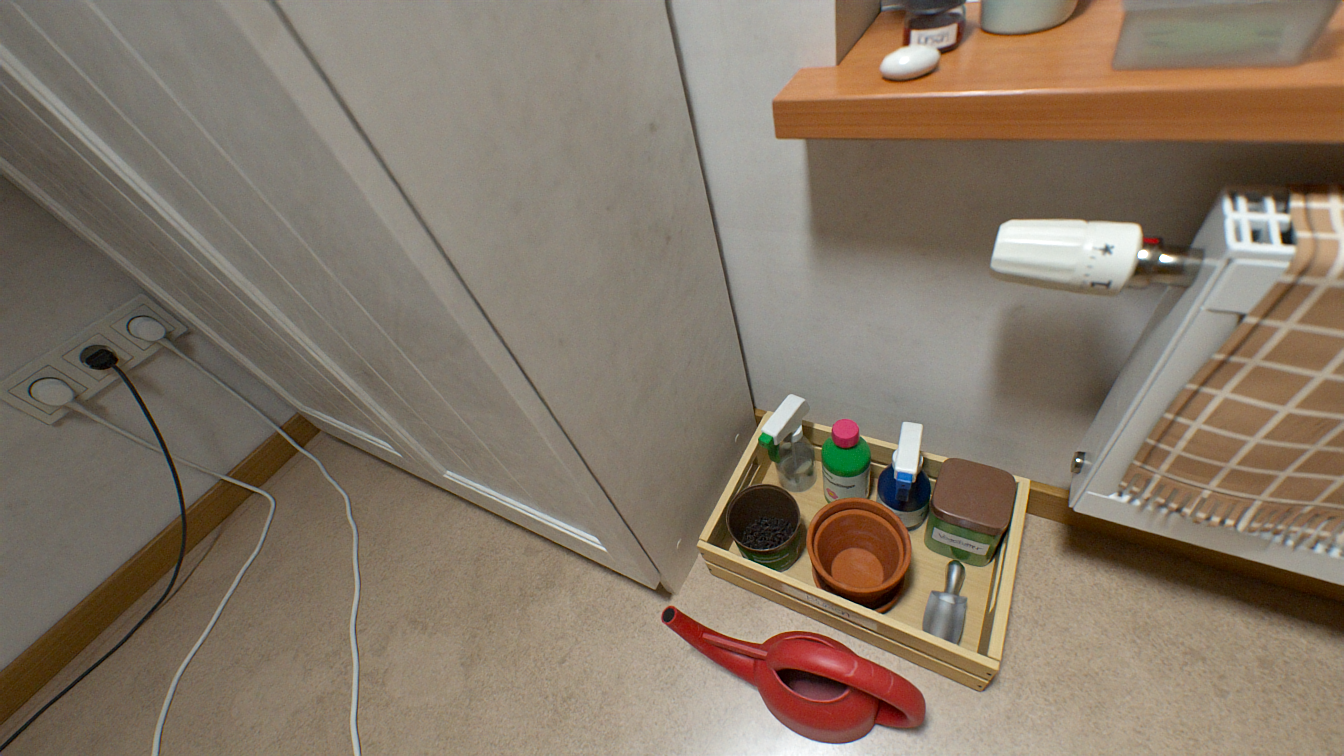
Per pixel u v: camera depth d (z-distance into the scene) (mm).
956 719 568
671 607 566
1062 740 538
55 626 849
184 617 880
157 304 867
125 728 771
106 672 842
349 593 841
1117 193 391
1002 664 591
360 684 738
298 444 1095
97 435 848
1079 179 396
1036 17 364
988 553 622
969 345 554
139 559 917
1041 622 610
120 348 841
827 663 479
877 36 435
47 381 774
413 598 810
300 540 937
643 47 416
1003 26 377
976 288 502
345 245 344
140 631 881
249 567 921
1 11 324
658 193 477
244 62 229
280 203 343
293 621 829
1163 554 628
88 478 850
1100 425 482
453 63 289
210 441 977
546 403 417
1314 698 518
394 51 262
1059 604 618
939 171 438
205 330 808
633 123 426
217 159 338
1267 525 411
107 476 869
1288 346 318
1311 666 534
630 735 624
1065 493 641
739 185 540
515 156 337
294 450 1091
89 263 798
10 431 769
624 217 444
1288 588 580
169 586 901
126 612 914
